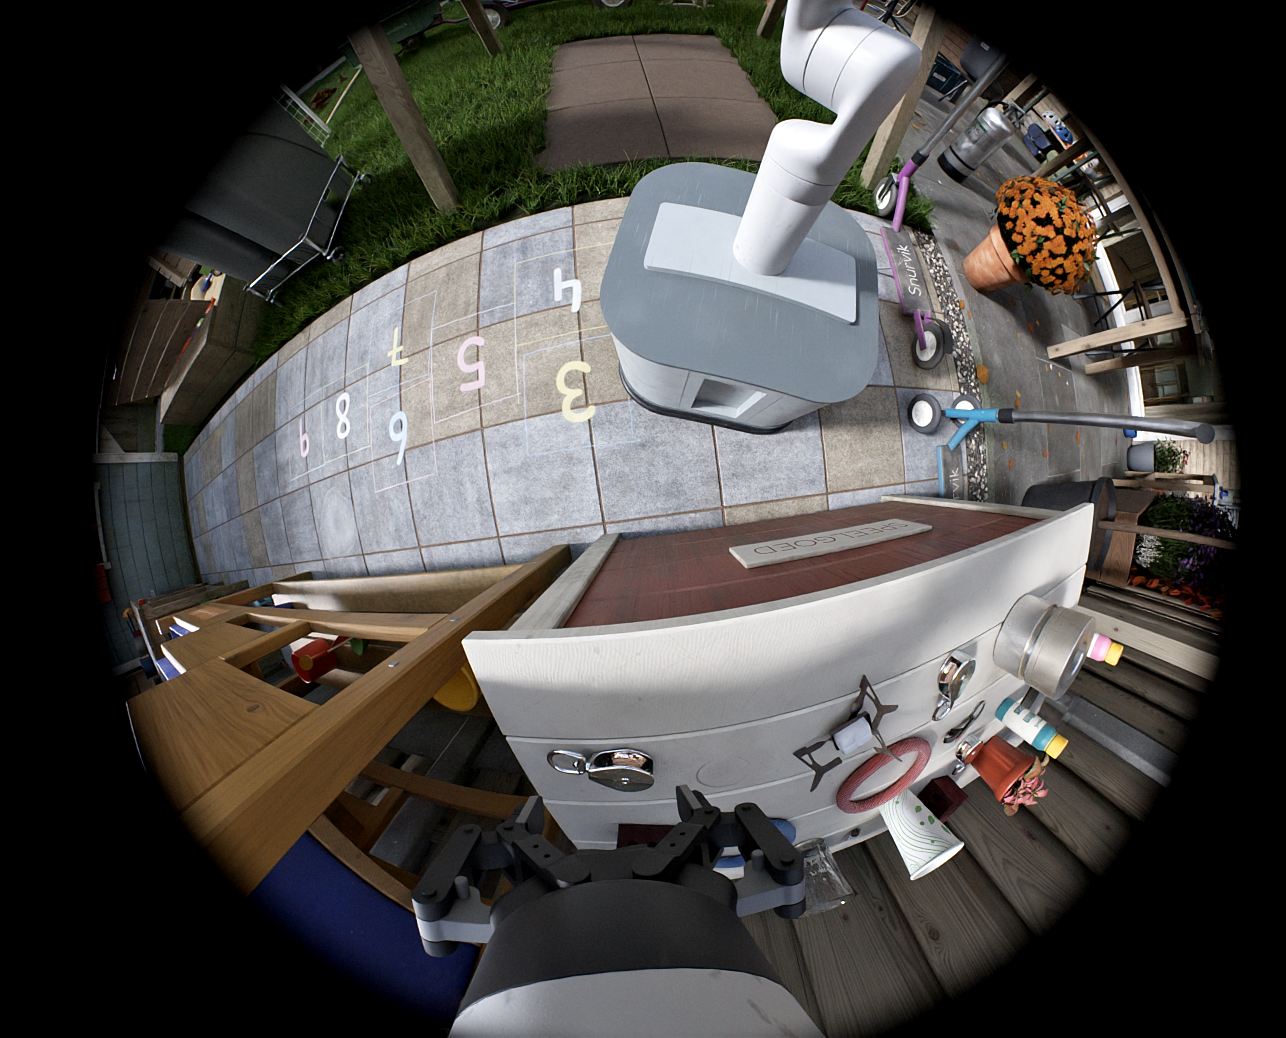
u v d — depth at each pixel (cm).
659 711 18.7
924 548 29.6
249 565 67.0
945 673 18.8
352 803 22.8
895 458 69.0
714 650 18.1
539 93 44.9
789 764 20.2
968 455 69.7
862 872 23.2
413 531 68.0
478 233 57.0
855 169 51.7
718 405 57.9
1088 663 31.1
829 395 37.4
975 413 51.0
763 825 8.1
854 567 29.3
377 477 65.6
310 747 7.5
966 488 70.8
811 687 18.9
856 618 18.2
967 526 33.2
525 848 6.3
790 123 13.0
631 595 32.1
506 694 18.4
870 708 19.7
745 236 28.5
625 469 67.6
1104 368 52.0
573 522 68.9
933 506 51.1
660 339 36.0
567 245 59.3
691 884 5.3
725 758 19.7
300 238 31.8
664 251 33.2
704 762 19.7
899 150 51.4
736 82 46.4
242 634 17.3
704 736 19.3
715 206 32.8
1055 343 63.5
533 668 18.1
